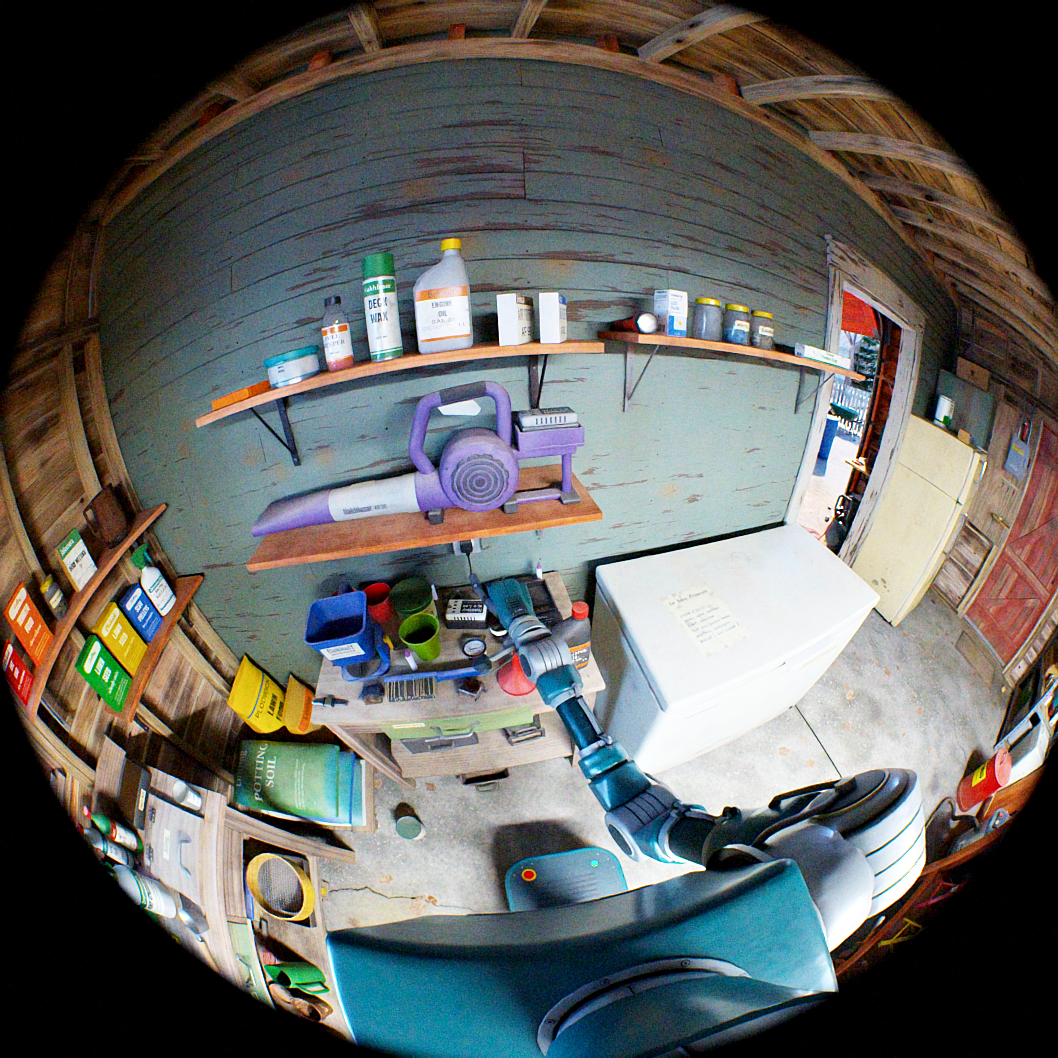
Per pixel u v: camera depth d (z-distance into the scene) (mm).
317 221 492
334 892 624
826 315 890
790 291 830
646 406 982
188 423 638
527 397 901
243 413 703
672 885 112
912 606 1517
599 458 1047
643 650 853
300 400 743
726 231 694
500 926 86
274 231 461
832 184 536
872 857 50
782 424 1131
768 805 166
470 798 1143
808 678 1067
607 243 700
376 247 591
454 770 1107
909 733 916
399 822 939
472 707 782
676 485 1176
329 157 384
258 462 783
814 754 1086
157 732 502
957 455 965
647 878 790
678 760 1128
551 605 1048
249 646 1142
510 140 480
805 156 471
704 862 170
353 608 843
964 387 967
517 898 638
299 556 658
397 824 929
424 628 935
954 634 1297
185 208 253
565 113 439
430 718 756
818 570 1046
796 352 833
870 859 50
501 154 507
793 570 1062
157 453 631
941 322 956
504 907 711
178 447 659
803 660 761
